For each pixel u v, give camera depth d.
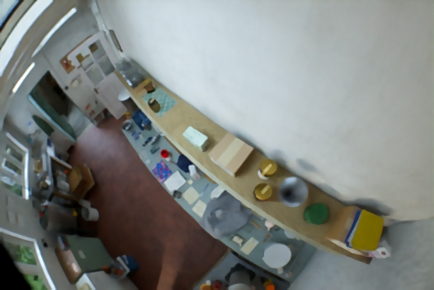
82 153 2.307
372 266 0.310
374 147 0.295
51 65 1.273
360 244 0.323
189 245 1.597
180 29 0.474
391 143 0.249
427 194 0.189
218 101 0.674
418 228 0.215
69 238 0.710
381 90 0.210
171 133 0.825
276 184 0.661
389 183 0.309
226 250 1.582
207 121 0.873
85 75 1.771
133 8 0.564
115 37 1.191
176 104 0.954
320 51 0.255
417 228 0.221
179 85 0.852
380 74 0.194
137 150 1.512
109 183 2.018
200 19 0.385
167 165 1.427
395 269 0.175
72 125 2.780
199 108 0.890
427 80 0.120
